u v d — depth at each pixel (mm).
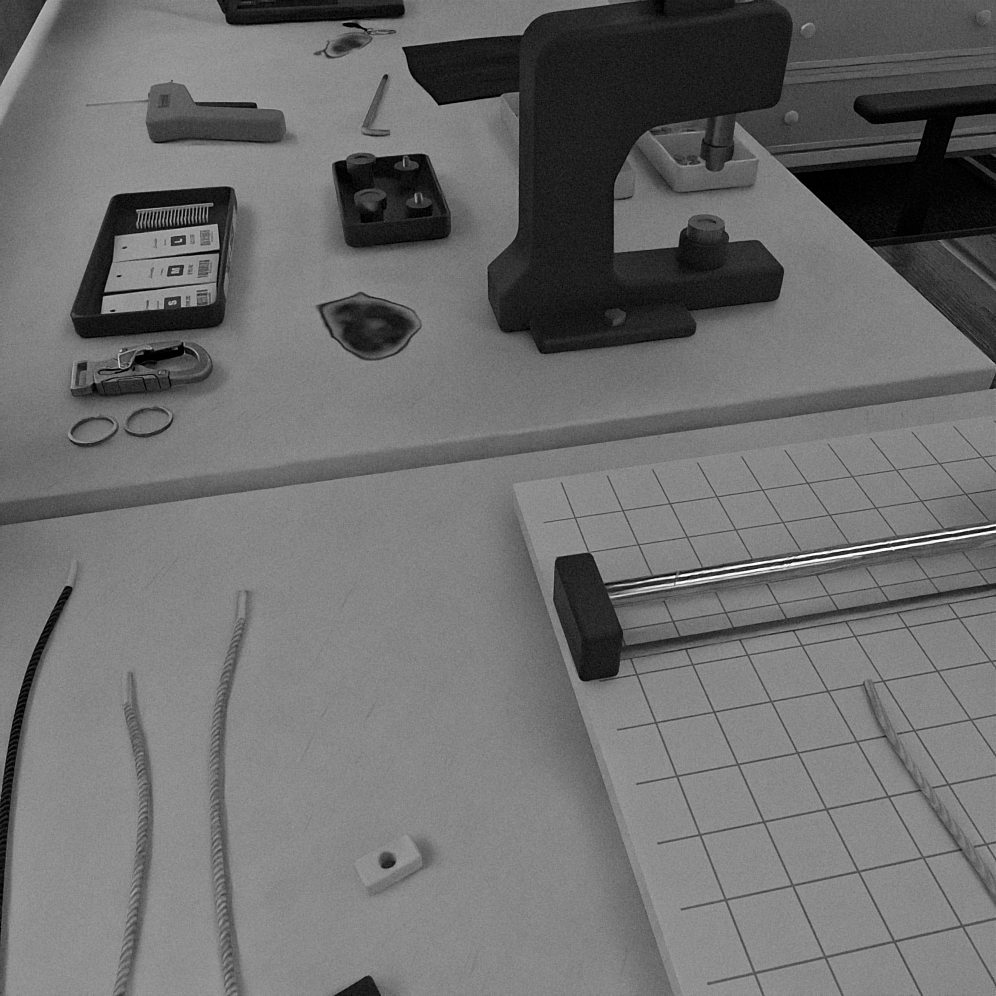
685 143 868
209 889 364
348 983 338
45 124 959
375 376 620
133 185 847
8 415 592
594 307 655
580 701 413
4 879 368
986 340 1210
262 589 480
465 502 528
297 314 679
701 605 442
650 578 420
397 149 902
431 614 467
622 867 369
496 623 462
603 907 357
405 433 575
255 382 616
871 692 400
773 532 478
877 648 422
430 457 575
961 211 2548
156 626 463
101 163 884
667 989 335
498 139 918
